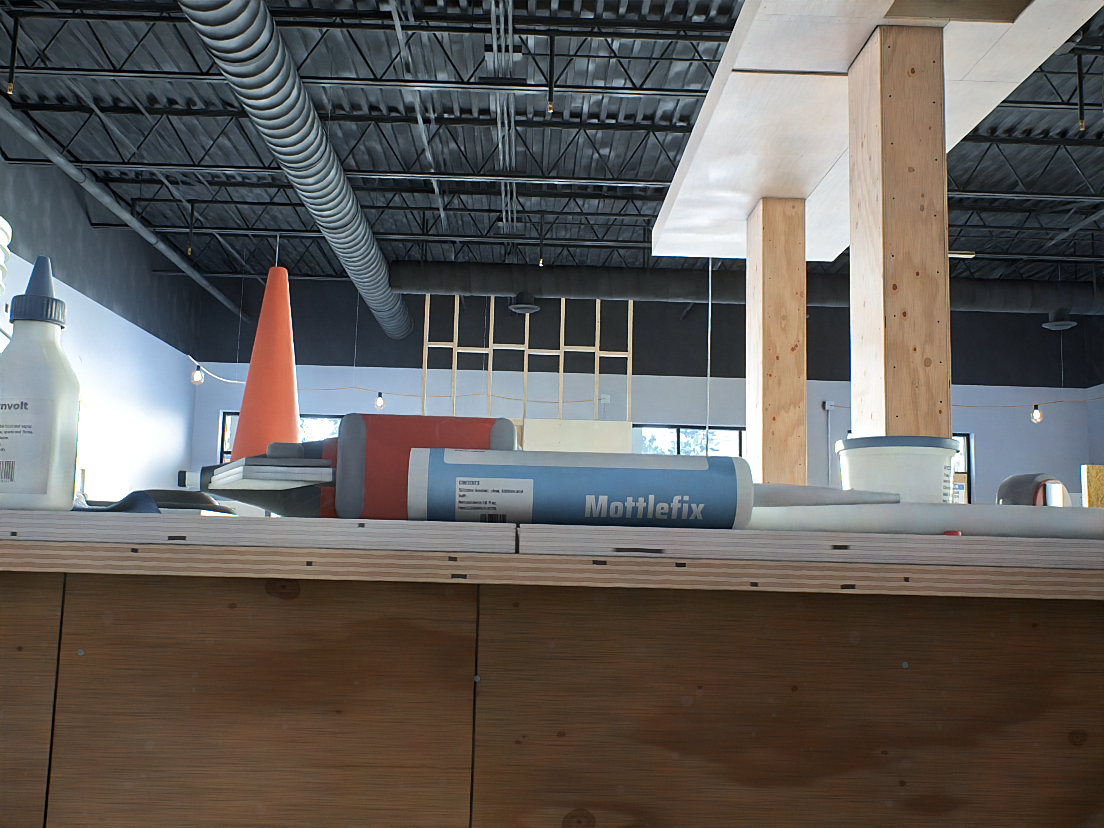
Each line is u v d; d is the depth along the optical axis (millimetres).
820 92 4080
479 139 9268
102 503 1334
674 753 969
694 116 8663
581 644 980
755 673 980
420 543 633
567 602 985
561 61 7840
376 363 13960
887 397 3398
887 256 3458
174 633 974
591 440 11774
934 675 983
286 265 13735
